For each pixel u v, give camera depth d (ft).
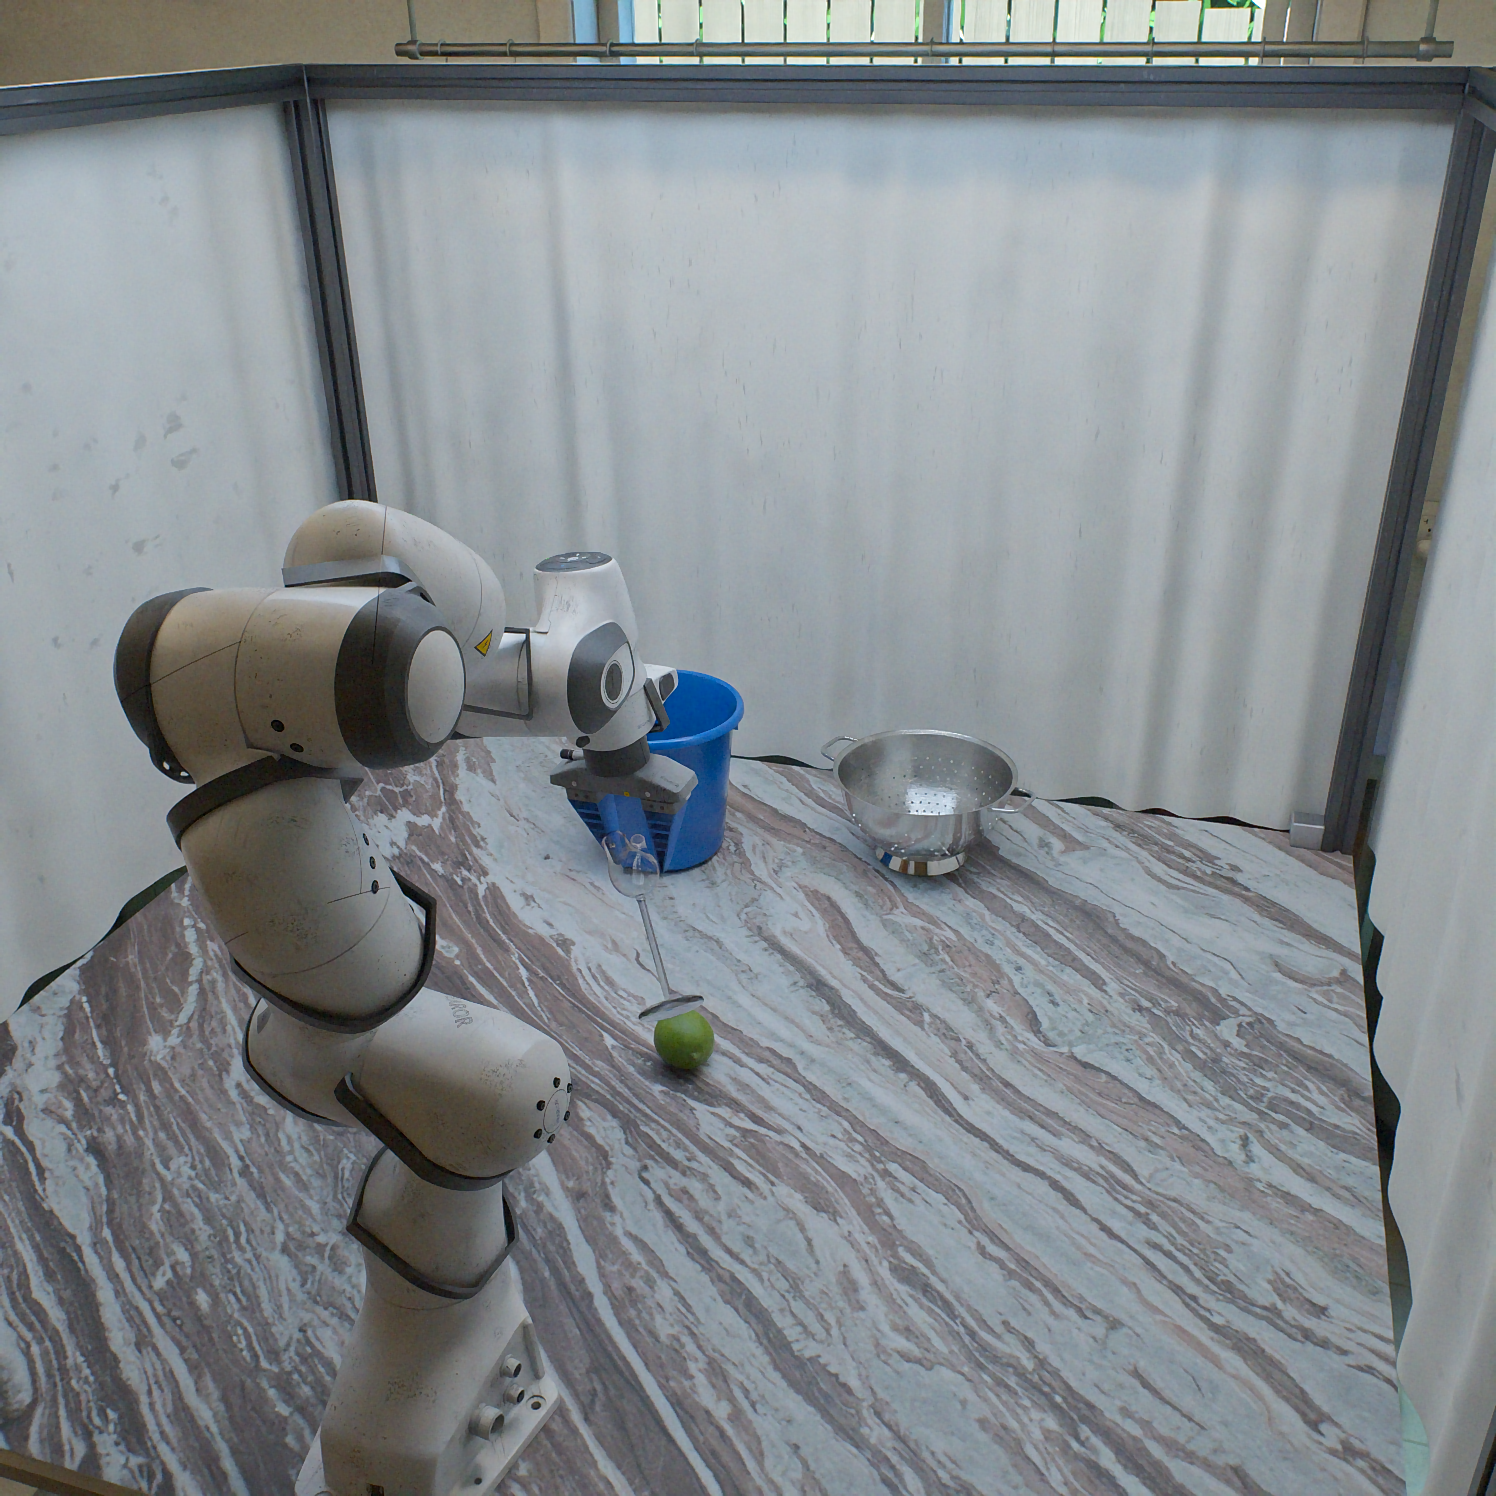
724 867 6.421
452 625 3.291
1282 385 5.866
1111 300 5.900
